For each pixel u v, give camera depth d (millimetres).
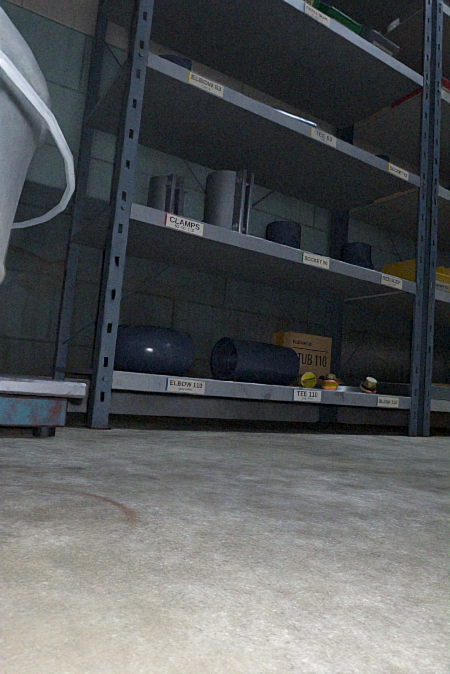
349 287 1750
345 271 1463
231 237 1251
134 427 1154
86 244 1466
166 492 510
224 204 1349
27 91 180
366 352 2136
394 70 1680
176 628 228
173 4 1466
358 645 226
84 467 607
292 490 574
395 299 1889
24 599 243
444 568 341
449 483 713
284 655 212
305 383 1511
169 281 1652
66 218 1477
